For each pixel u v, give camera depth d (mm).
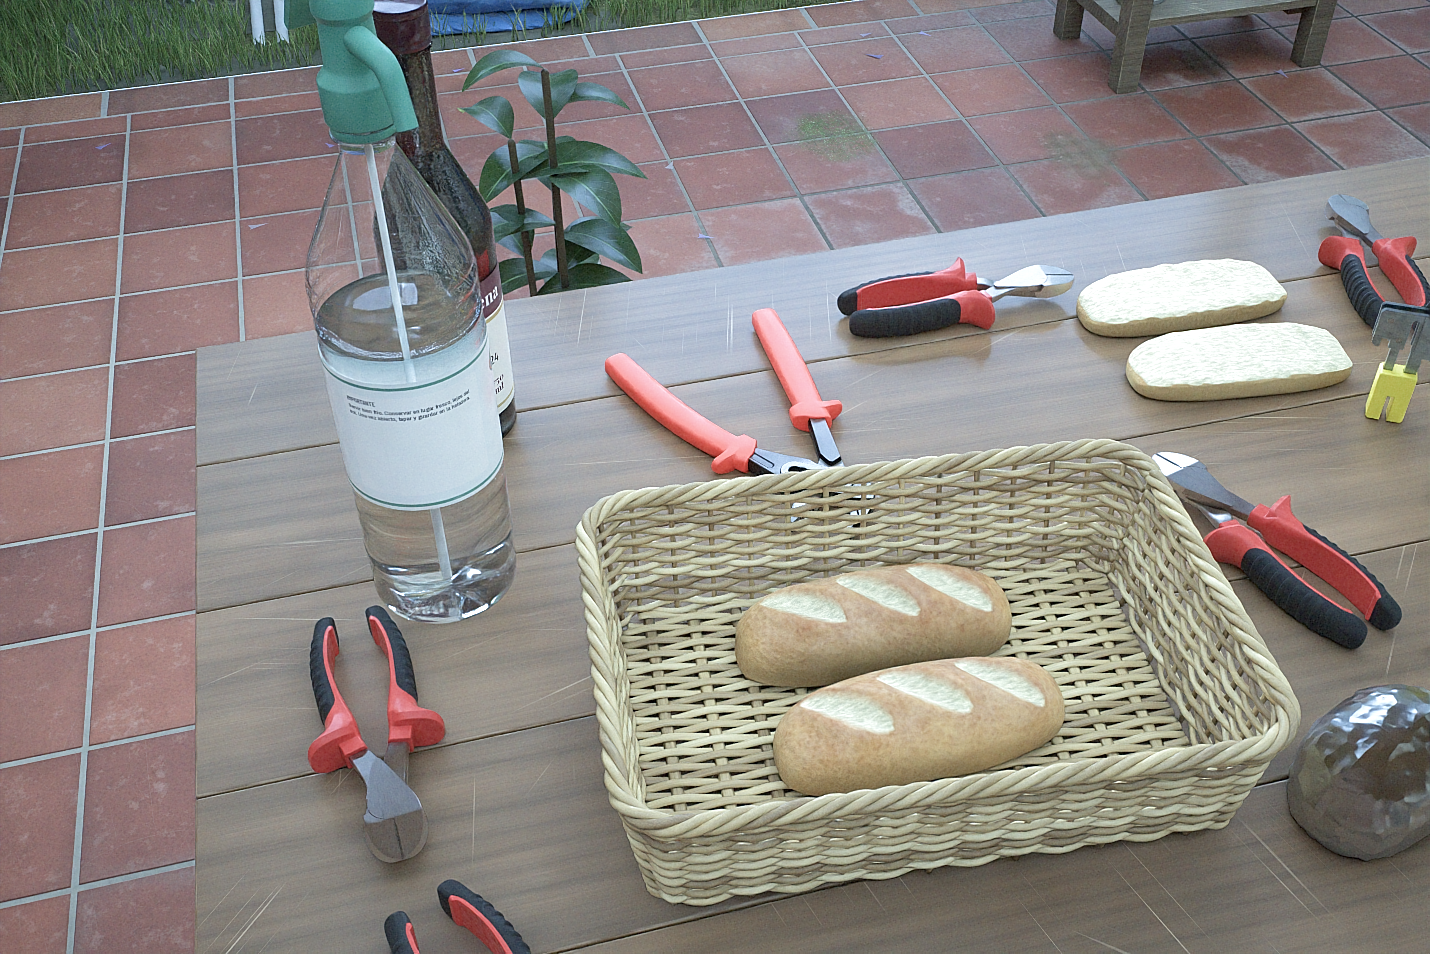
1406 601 893
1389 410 1016
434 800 790
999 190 2744
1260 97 3010
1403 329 977
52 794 1726
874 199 2725
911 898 741
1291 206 1239
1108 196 2722
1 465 2176
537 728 826
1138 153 2842
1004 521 950
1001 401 1045
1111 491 881
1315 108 2970
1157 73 3097
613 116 2984
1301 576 910
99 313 2471
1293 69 3102
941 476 866
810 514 864
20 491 2132
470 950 722
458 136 2926
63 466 2173
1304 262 1175
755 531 946
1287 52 3163
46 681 1857
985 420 1029
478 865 759
